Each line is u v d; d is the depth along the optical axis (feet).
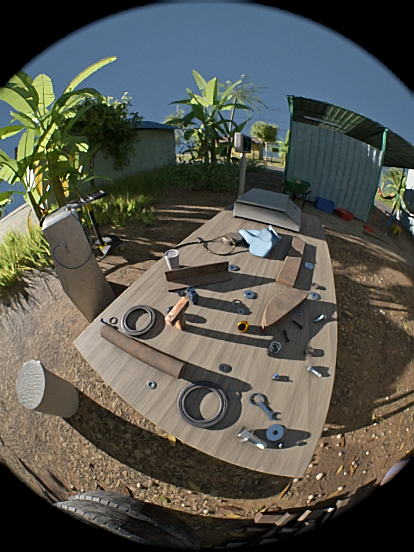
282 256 1.767
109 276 5.040
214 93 11.939
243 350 1.001
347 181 8.550
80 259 2.827
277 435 0.559
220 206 9.639
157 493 0.921
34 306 3.893
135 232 7.369
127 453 1.520
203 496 0.940
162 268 1.649
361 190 8.140
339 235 7.214
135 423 2.026
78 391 2.279
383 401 1.457
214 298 1.345
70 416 1.780
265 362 0.924
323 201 9.658
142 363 0.934
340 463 0.848
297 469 0.354
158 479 1.187
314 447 0.438
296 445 0.485
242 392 0.793
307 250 1.867
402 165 6.582
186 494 0.968
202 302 1.317
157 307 1.284
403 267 5.075
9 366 2.006
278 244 1.961
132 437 1.799
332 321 1.090
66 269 2.642
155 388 0.815
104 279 3.496
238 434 0.556
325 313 1.158
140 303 1.314
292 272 1.486
